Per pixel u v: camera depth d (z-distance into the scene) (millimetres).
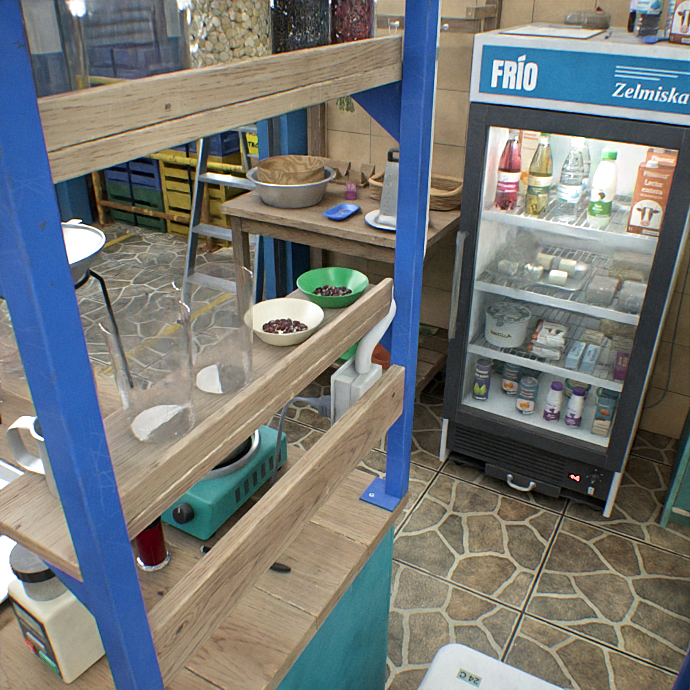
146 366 3051
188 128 492
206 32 561
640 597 1936
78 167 416
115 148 438
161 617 583
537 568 2036
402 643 1808
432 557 2076
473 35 2323
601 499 2232
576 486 2175
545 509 2260
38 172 358
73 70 4368
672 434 2596
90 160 422
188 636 620
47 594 742
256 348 794
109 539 483
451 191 2470
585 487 2160
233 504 1016
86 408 432
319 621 893
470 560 2065
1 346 1498
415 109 781
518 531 2172
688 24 1544
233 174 4169
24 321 391
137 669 552
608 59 1578
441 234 2179
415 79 765
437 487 2357
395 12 2422
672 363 2476
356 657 1146
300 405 2790
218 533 1010
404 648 1794
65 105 396
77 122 406
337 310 881
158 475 563
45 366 401
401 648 1794
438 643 1808
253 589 919
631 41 1612
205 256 4193
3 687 782
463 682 1118
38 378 411
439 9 758
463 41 2349
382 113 817
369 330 873
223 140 4000
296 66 589
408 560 2066
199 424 663
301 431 2636
